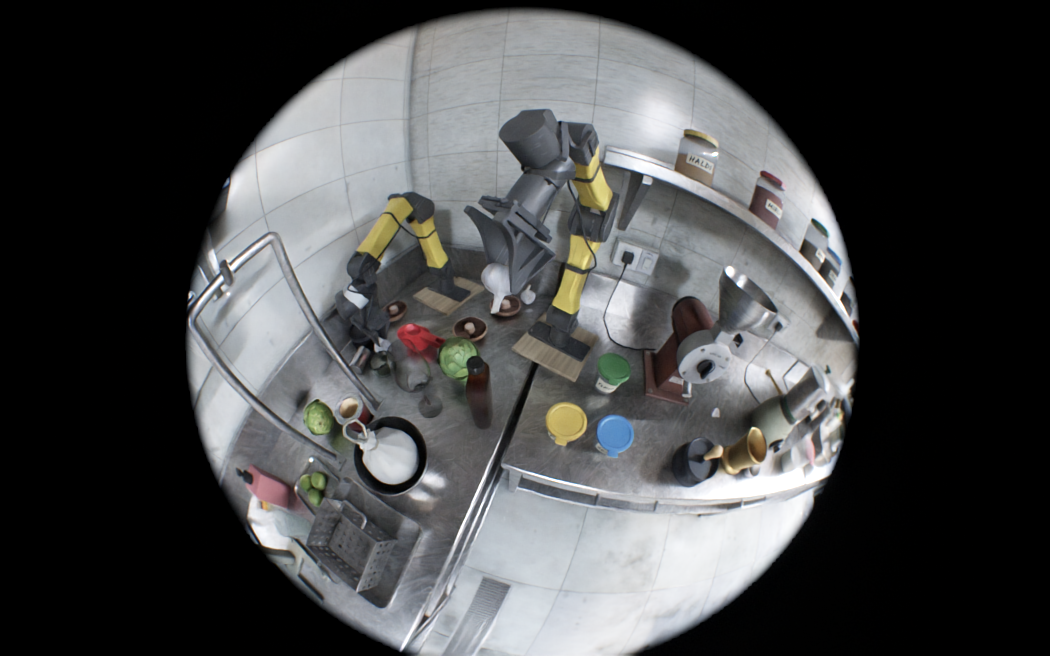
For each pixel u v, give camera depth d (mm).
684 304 532
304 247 401
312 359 512
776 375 652
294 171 241
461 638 330
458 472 433
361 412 407
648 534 842
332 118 231
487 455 468
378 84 259
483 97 417
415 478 407
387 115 401
